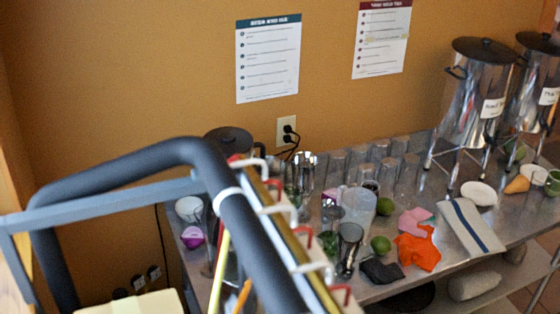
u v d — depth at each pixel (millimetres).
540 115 1821
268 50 1562
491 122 1701
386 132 1969
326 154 1877
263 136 1741
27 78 1296
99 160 1533
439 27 1784
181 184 860
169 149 859
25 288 837
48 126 1400
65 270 912
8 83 1273
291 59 1613
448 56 1880
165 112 1538
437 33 1796
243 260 662
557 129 4092
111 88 1422
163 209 1740
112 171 835
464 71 1626
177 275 1945
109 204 816
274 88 1649
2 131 1010
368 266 1517
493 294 1942
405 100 1916
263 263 634
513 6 1875
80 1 1247
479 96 1638
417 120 2003
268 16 1498
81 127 1447
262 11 1481
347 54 1691
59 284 910
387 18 1671
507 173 1983
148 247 1807
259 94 1638
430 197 1844
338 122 1841
